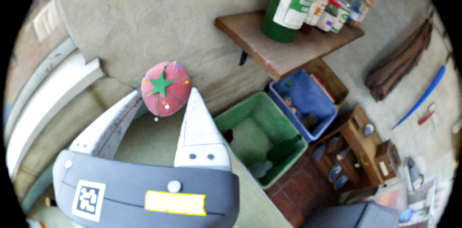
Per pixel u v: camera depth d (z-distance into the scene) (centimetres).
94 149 8.0
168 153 32.7
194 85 45.2
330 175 119.8
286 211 111.0
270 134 90.0
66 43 14.4
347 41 39.9
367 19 57.3
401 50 38.9
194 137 10.3
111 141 10.4
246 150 88.0
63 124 18.3
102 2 11.2
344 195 116.6
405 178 62.1
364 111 93.5
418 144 48.6
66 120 18.7
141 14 18.1
